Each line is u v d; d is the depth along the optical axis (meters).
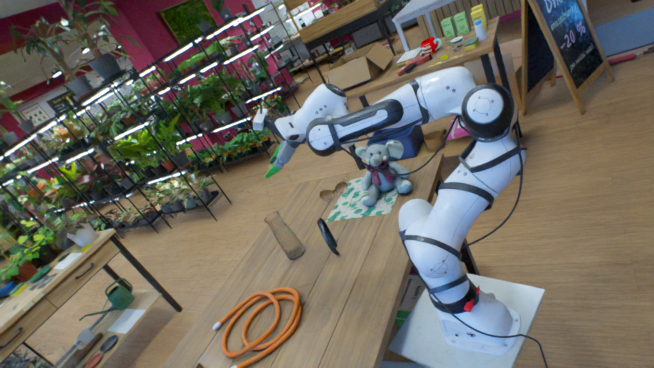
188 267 3.734
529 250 2.003
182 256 4.015
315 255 1.497
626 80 2.854
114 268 4.673
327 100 1.014
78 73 10.378
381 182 1.595
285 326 1.245
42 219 2.820
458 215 0.858
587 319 1.578
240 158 5.471
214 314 1.488
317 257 1.479
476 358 0.991
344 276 1.312
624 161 2.198
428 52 2.505
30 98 9.371
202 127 5.375
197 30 6.419
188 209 4.490
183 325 2.944
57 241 2.601
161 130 3.998
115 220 5.636
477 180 0.835
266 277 1.531
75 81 3.949
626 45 3.269
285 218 1.877
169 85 5.326
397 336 1.161
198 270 3.582
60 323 4.075
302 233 1.683
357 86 2.720
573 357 1.485
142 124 3.794
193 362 1.311
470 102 0.787
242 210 4.276
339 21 6.598
